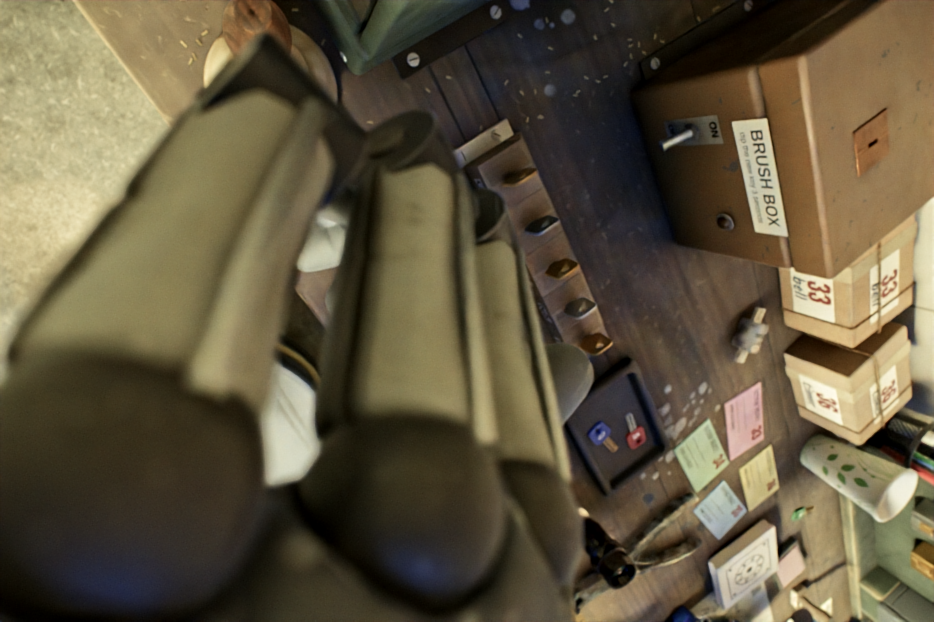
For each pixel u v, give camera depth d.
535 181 0.332
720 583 0.632
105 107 0.960
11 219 0.962
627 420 0.483
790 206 0.299
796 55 0.241
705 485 0.581
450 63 0.319
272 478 1.083
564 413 0.100
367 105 0.309
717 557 0.630
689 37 0.372
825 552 0.773
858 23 0.244
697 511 0.589
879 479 0.544
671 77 0.335
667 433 0.522
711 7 0.374
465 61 0.322
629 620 0.621
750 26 0.347
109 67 0.941
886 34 0.253
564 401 0.100
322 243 0.096
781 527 0.688
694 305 0.473
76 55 0.916
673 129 0.349
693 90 0.311
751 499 0.627
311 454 1.097
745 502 0.628
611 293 0.430
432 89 0.320
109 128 0.974
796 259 0.320
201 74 0.272
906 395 0.535
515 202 0.332
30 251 0.991
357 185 0.057
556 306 0.372
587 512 0.517
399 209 0.051
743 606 0.728
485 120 0.340
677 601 0.650
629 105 0.376
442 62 0.317
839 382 0.494
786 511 0.677
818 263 0.305
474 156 0.342
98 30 0.249
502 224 0.074
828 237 0.290
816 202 0.280
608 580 0.430
